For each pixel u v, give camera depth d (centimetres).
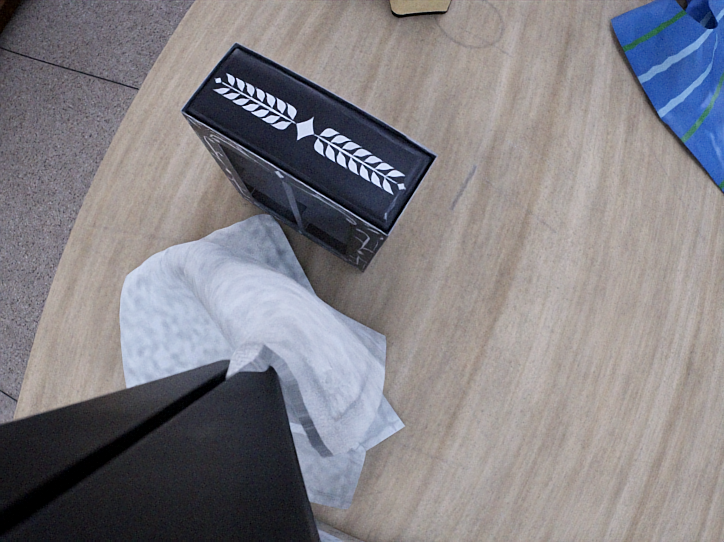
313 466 28.5
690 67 30.4
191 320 26.7
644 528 30.0
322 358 10.9
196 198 30.4
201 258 19.4
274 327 10.5
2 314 108.1
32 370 28.0
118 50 119.2
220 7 32.1
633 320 31.7
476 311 30.9
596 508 30.0
